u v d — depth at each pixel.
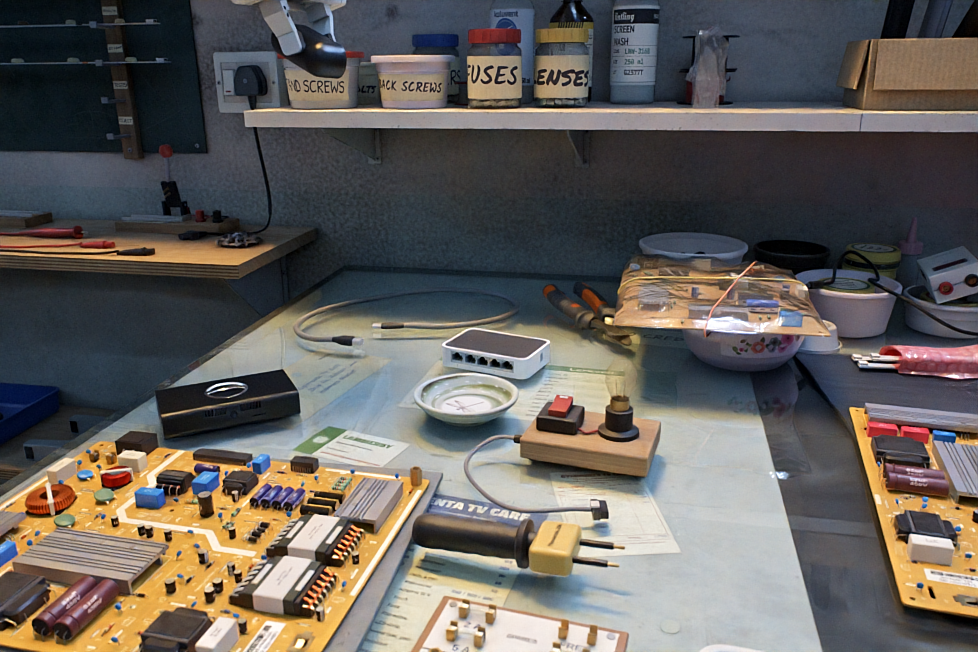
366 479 0.597
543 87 0.989
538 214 1.221
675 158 1.154
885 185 1.106
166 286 1.399
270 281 1.301
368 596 0.488
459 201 1.241
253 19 1.220
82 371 1.494
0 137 1.370
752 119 0.882
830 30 1.062
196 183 1.326
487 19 1.149
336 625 0.458
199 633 0.442
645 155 1.161
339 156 1.259
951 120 0.842
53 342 1.488
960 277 0.908
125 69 1.270
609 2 1.108
